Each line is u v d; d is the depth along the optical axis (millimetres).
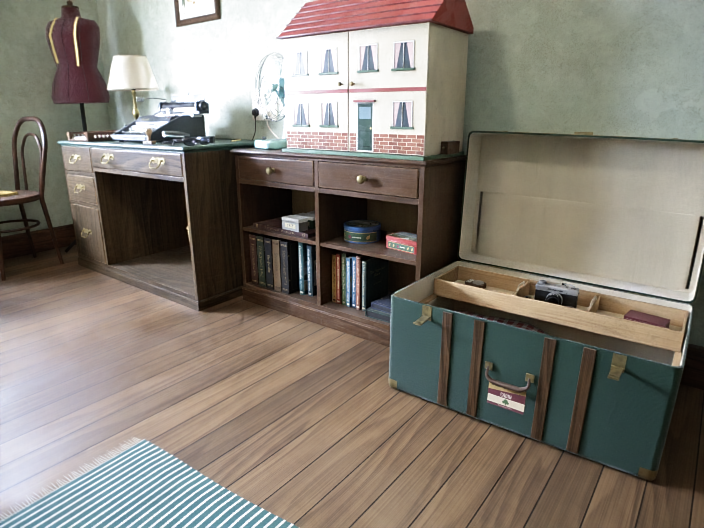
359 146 1853
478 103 1902
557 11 1653
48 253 3273
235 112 2726
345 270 2110
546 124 1770
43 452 1328
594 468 1281
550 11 1667
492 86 1853
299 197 2547
